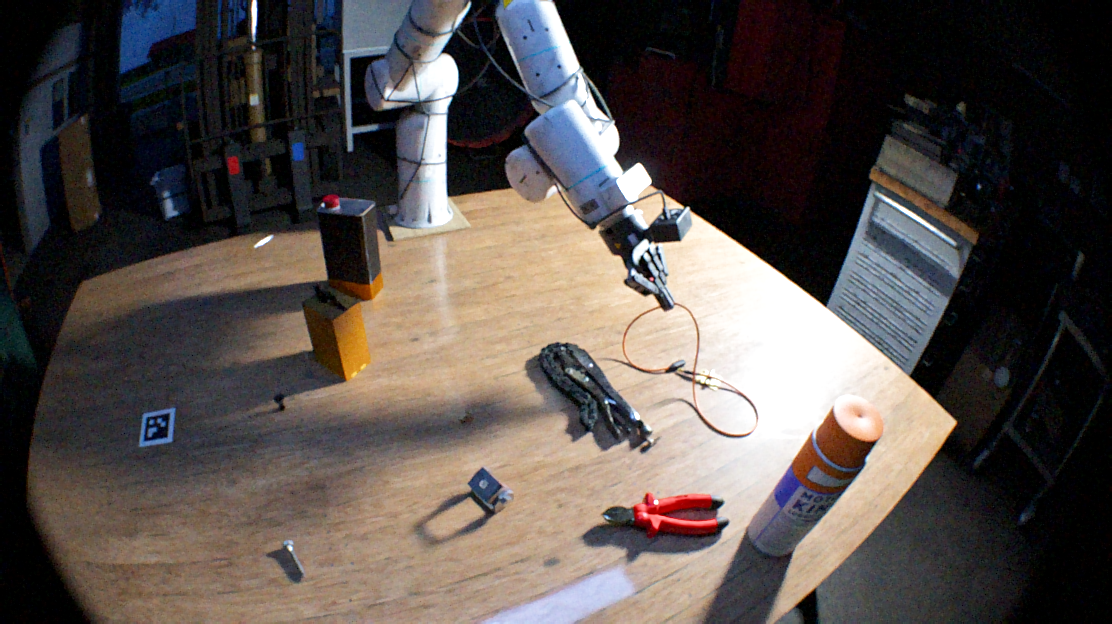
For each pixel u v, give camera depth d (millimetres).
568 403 772
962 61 4054
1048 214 3074
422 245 1148
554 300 1005
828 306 1815
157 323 801
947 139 1392
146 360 707
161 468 531
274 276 989
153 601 342
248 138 2583
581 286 1056
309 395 721
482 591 497
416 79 903
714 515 606
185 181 2651
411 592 482
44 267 2020
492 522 581
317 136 2600
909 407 790
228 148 2281
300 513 543
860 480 647
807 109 2773
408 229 1190
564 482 645
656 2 7294
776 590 500
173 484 516
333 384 749
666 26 2568
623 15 7181
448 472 640
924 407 789
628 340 917
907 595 1008
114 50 3280
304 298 933
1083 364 1975
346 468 619
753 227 3195
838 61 2429
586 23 6910
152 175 3468
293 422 670
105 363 668
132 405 609
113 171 3494
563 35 766
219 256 1039
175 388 671
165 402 639
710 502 605
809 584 501
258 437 632
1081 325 873
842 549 542
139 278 924
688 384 828
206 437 606
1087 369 1900
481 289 1015
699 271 1157
